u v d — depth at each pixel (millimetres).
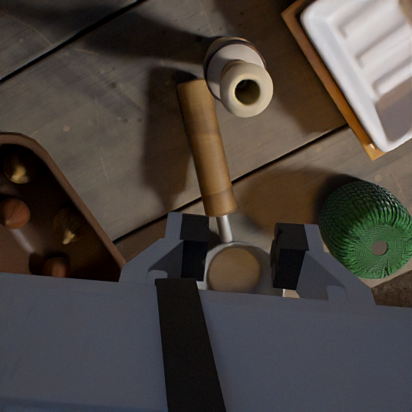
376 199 378
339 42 355
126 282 150
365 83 368
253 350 124
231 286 443
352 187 403
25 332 123
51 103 384
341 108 361
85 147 399
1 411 110
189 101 364
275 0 363
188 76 381
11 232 420
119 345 122
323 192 426
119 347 122
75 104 385
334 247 386
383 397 117
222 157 375
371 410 114
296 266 175
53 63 372
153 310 132
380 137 357
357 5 347
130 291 137
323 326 132
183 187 417
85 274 431
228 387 116
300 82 388
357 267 384
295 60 381
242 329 129
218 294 139
